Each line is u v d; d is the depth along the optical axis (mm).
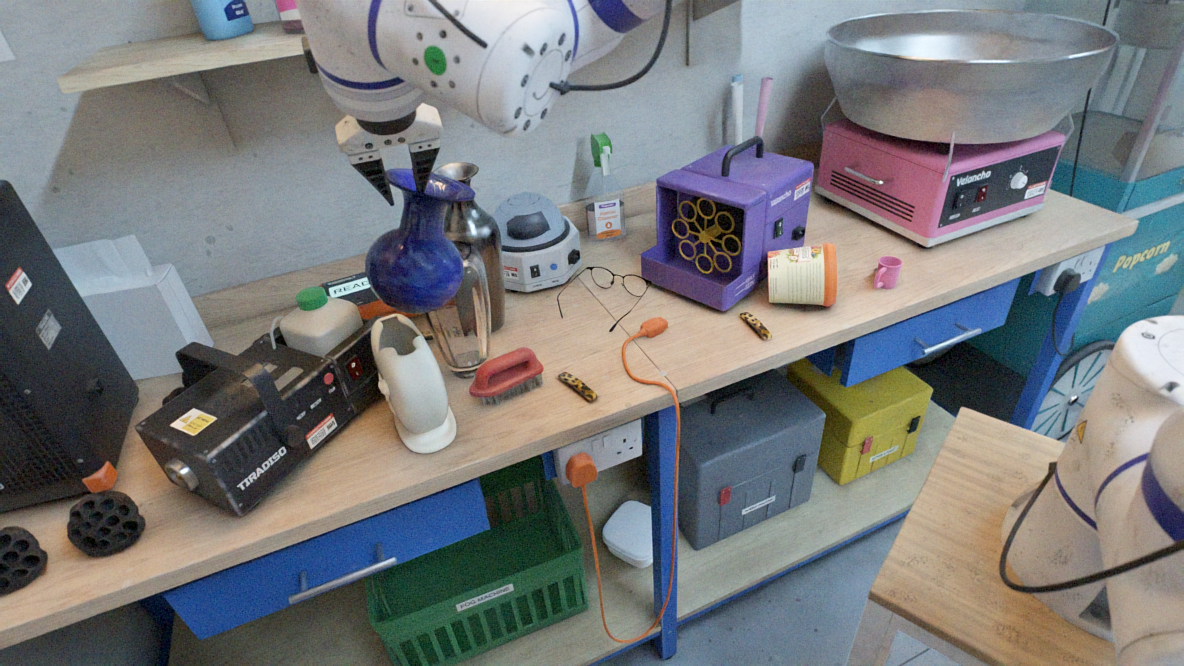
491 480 1535
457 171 1033
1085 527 607
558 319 1172
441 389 855
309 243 1257
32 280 830
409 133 646
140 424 819
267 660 1412
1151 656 397
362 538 917
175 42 937
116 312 1040
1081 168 1538
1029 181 1278
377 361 873
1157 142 1416
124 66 797
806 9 1441
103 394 931
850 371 1205
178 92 1042
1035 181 1286
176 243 1158
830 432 1659
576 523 1662
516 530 1651
